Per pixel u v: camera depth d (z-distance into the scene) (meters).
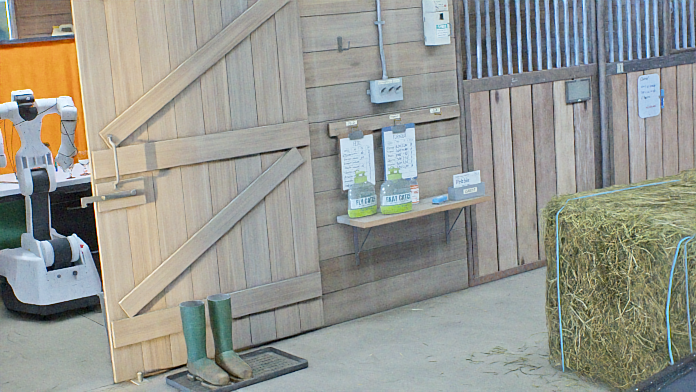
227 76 5.476
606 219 4.614
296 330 5.870
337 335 5.867
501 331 5.724
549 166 6.922
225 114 5.490
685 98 7.541
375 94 6.002
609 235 4.607
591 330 4.814
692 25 7.522
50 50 7.742
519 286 6.566
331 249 5.998
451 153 6.430
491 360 5.285
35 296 6.518
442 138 6.379
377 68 6.056
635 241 4.487
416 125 6.256
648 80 7.285
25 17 8.445
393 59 6.114
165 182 5.336
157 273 5.339
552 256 4.987
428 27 6.181
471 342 5.581
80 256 6.670
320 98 5.859
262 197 5.643
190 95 5.367
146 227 5.301
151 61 5.229
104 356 5.796
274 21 5.601
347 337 5.819
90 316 6.604
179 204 5.392
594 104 7.097
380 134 6.114
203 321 5.233
